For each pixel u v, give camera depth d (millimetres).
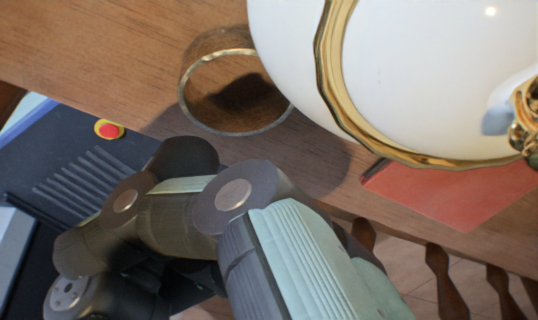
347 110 128
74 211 945
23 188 895
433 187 273
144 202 128
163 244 123
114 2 194
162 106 232
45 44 204
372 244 454
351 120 129
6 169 859
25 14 194
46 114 782
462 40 94
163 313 149
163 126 240
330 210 470
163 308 150
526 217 311
